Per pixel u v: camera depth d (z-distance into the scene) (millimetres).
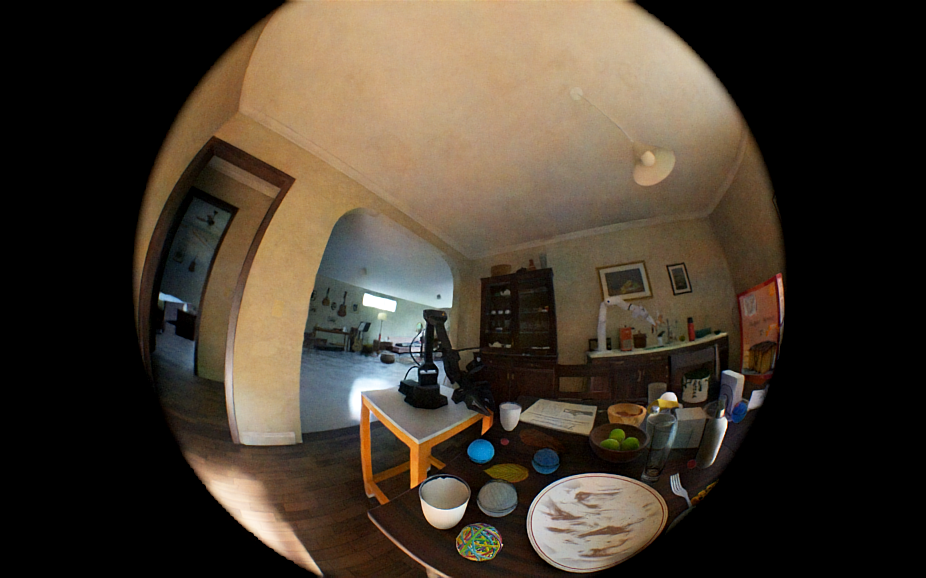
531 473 233
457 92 773
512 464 276
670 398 264
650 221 1518
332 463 612
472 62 566
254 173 681
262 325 717
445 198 1849
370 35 319
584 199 1571
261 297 739
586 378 1628
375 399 598
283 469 342
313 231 1112
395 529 87
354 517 270
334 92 631
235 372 468
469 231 2483
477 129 1049
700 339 683
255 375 587
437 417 526
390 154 1270
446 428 455
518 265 2683
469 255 3207
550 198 1672
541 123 917
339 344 4698
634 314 1245
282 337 825
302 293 1007
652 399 345
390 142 1150
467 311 2951
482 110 894
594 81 487
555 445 320
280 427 591
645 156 338
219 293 842
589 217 1834
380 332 5989
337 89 617
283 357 797
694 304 964
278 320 823
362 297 6046
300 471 408
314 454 617
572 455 262
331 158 1183
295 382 818
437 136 1122
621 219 1706
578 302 1987
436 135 1113
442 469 263
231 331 511
